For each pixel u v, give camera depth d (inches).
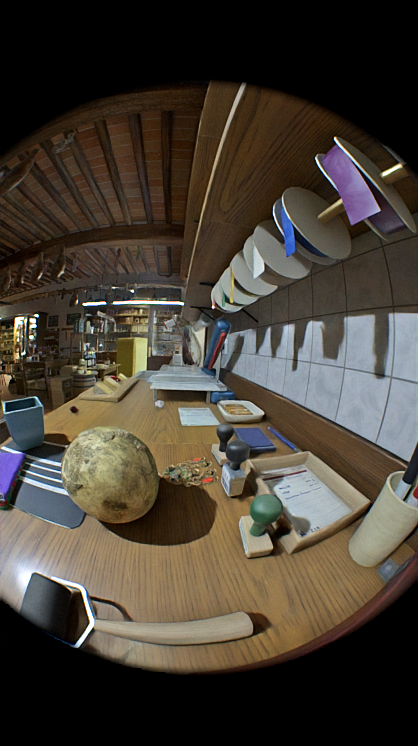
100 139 16.44
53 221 58.03
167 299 226.54
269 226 7.87
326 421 11.32
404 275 4.35
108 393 25.96
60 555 3.41
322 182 3.89
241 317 31.71
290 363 17.16
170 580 3.81
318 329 12.86
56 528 4.69
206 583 3.77
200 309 38.89
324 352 12.28
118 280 171.13
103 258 125.39
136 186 52.20
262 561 4.63
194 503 8.44
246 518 6.55
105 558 4.19
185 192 60.30
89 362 123.26
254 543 5.09
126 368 181.53
